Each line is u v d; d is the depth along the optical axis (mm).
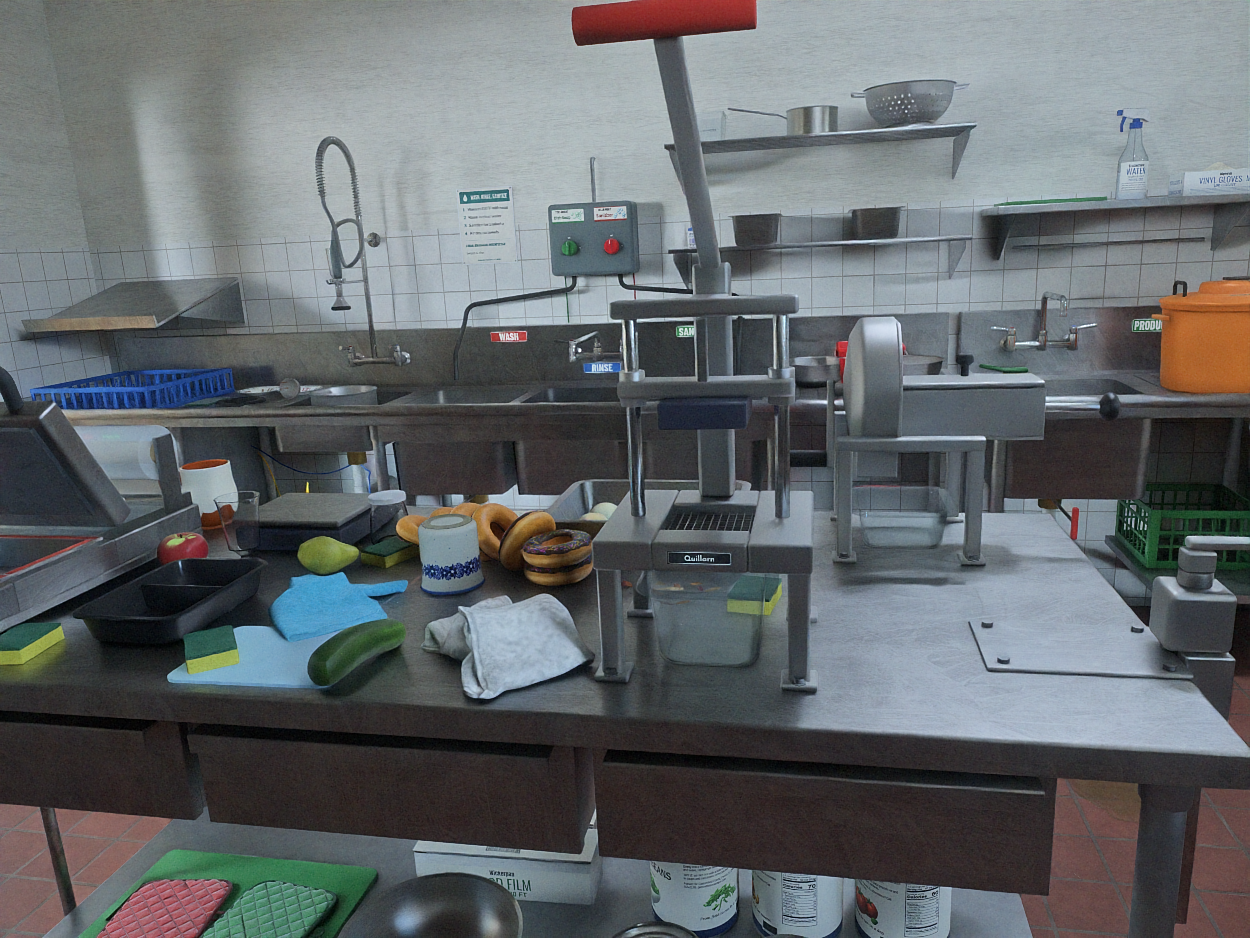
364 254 3500
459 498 3799
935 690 967
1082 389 3069
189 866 1767
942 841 938
